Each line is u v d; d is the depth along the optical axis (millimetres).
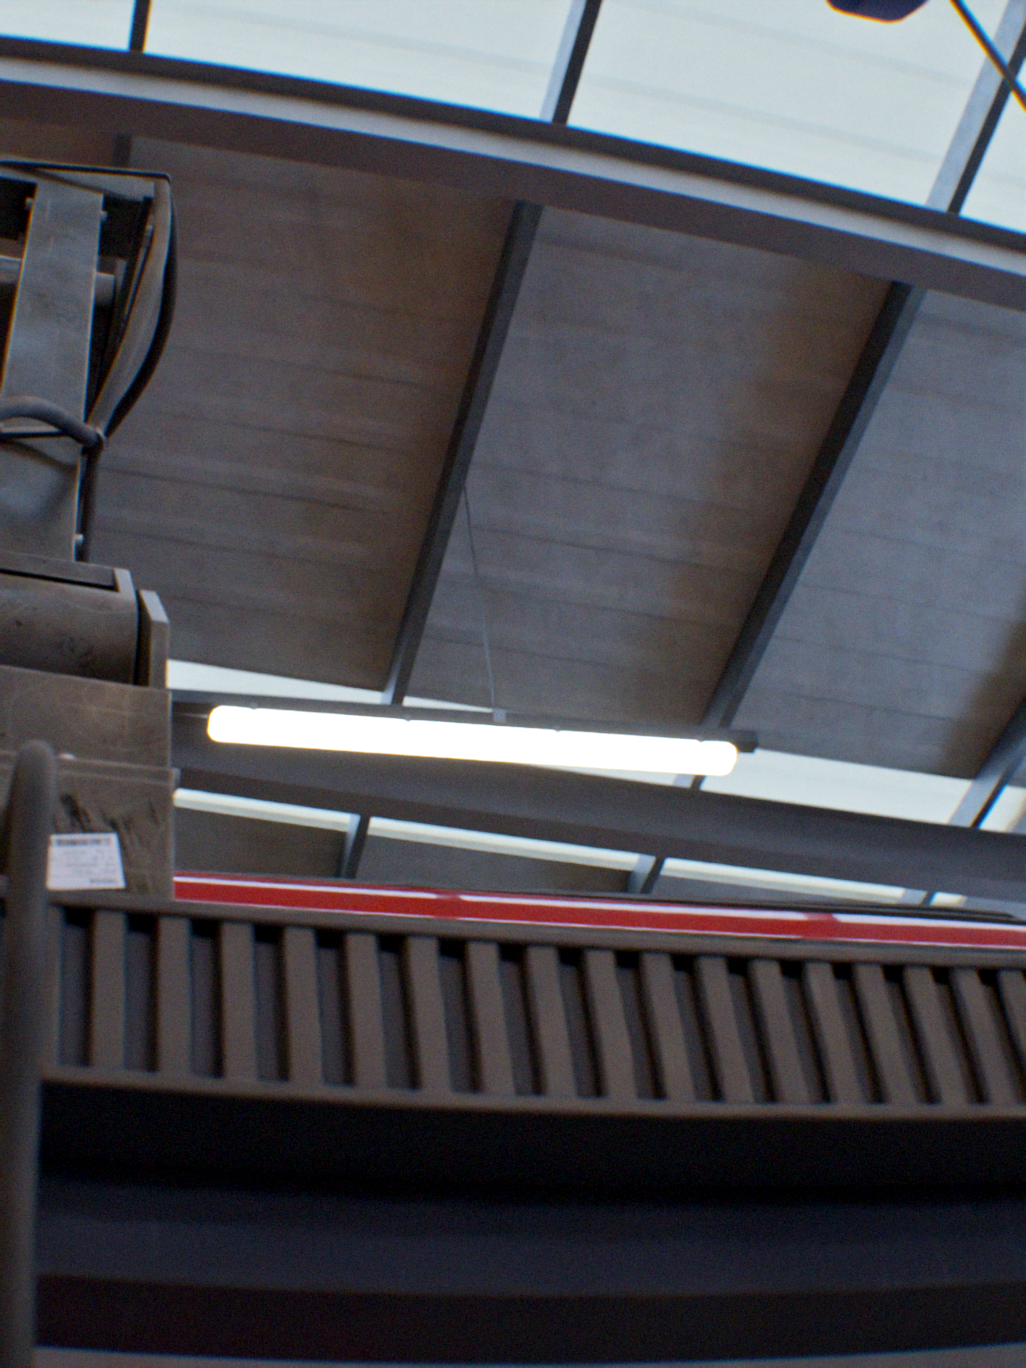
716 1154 363
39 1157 349
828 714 8380
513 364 6948
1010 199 6375
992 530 7551
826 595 7831
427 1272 356
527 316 6763
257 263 6590
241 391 7032
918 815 8966
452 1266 358
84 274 743
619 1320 375
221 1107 329
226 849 9092
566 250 6547
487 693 8246
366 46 5961
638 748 6159
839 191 6129
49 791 319
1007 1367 564
